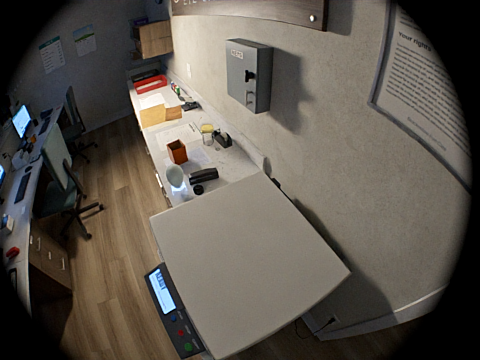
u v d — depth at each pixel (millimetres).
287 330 1257
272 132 930
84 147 2696
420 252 404
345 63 459
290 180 945
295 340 1192
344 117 549
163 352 1139
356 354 1005
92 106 3002
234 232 742
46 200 1543
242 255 681
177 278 626
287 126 818
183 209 815
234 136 1257
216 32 971
